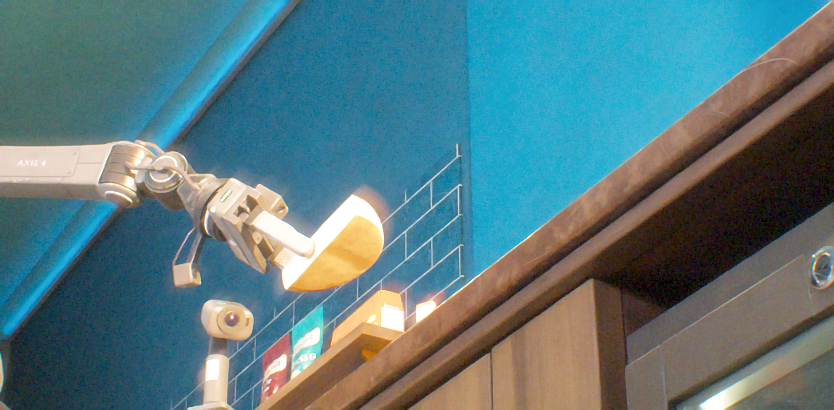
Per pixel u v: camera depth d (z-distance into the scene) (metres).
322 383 3.166
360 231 1.788
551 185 2.931
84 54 4.342
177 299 4.494
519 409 1.383
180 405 4.253
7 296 5.744
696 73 2.629
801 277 1.114
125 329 4.821
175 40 4.418
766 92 1.154
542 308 1.390
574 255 1.334
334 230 1.790
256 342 3.917
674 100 2.664
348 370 3.118
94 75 4.462
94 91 4.545
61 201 5.147
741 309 1.161
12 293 5.730
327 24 4.054
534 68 3.091
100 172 1.958
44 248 5.453
